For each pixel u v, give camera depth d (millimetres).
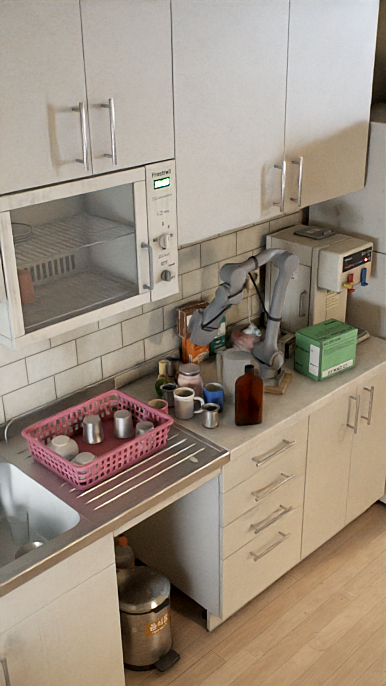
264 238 3087
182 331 2820
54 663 2126
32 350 2424
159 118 2095
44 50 1783
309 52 2454
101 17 1864
